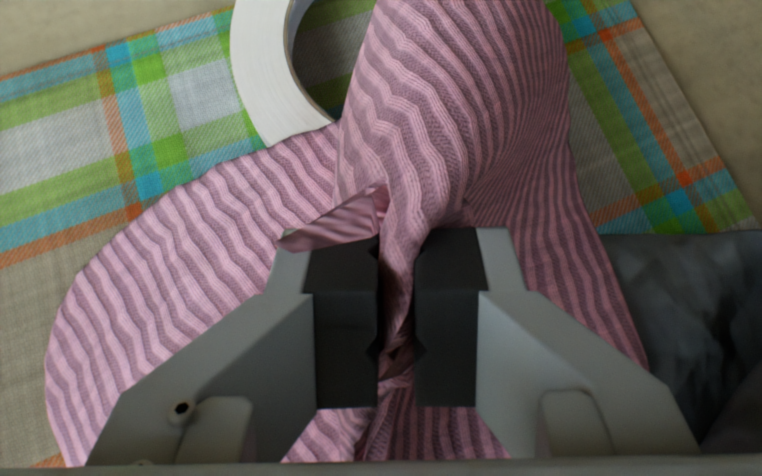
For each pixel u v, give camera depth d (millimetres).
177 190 178
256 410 73
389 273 89
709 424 166
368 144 107
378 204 96
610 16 225
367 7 217
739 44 230
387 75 115
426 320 83
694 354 167
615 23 224
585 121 208
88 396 154
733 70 225
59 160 187
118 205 183
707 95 220
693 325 168
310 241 91
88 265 174
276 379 76
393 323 86
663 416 62
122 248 173
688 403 164
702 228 197
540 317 76
